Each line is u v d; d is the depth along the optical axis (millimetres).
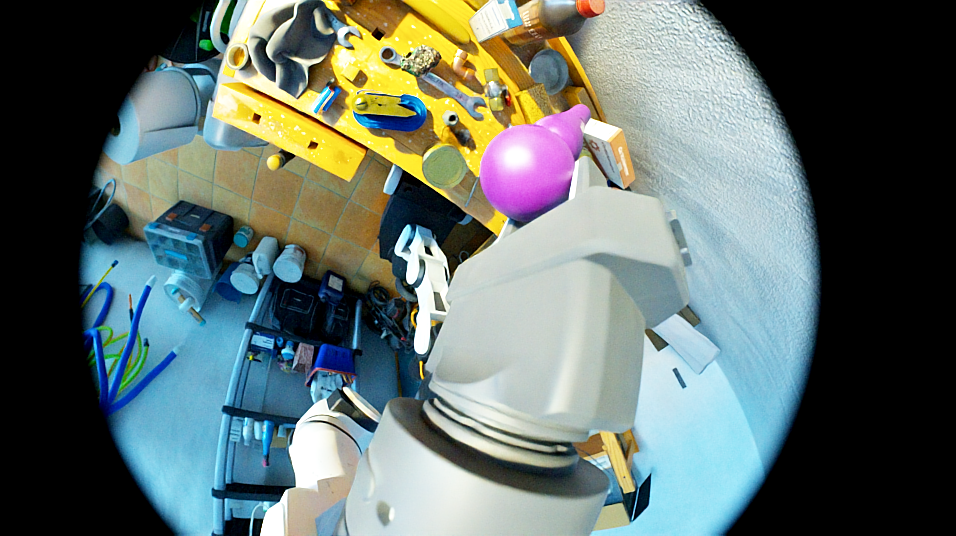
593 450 633
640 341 51
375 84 285
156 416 448
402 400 78
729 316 361
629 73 226
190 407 664
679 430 591
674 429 614
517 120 384
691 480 415
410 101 309
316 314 1525
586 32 214
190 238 705
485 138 407
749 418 304
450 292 116
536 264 61
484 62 285
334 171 387
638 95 254
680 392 668
